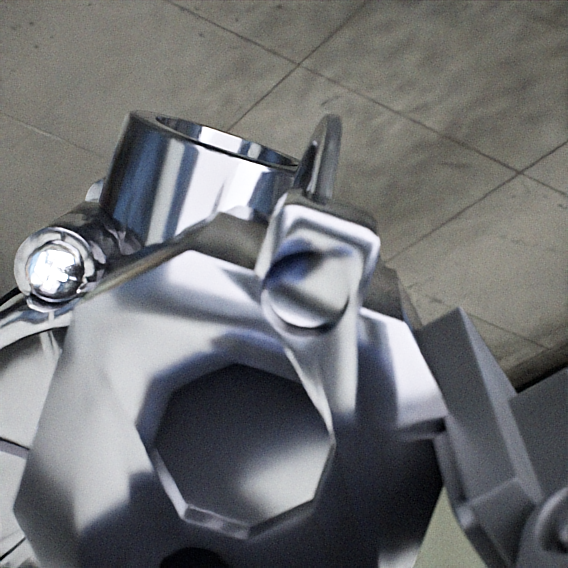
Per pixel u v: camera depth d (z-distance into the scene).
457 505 0.132
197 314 0.143
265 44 2.053
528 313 2.613
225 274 0.142
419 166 2.263
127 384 0.145
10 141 2.339
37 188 2.450
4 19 2.074
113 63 2.131
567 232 2.372
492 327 2.673
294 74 2.104
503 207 2.332
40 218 2.532
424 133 2.189
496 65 2.032
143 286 0.143
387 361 0.143
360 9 1.967
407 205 2.361
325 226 0.141
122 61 2.125
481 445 0.135
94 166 2.372
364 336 0.143
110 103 2.217
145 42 2.081
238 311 0.143
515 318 2.634
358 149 2.244
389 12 1.963
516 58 2.015
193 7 2.003
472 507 0.129
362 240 0.141
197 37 2.057
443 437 0.143
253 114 2.199
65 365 0.145
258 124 2.219
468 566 2.668
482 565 2.632
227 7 1.994
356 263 0.141
